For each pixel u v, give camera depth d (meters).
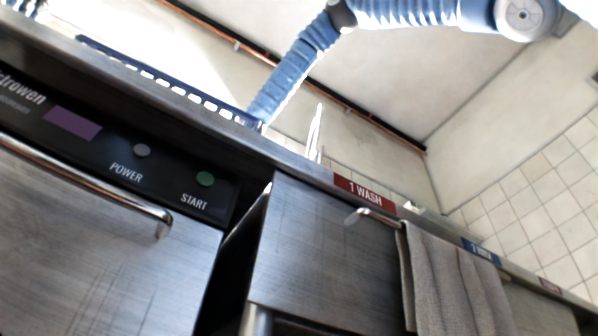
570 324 0.732
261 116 0.821
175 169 0.446
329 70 2.313
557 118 1.596
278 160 0.495
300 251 0.422
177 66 1.599
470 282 0.496
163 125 0.507
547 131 1.626
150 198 0.398
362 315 0.405
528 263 1.409
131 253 0.336
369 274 0.463
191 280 0.354
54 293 0.267
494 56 2.110
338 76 2.339
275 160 0.495
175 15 1.944
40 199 0.314
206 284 0.361
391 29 2.069
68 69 0.446
